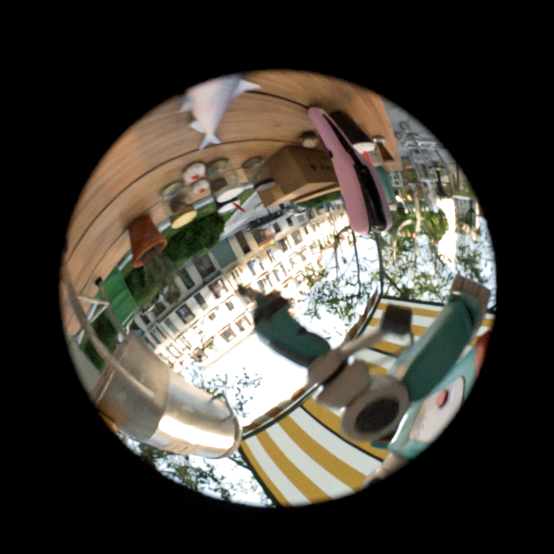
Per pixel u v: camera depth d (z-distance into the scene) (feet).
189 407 0.503
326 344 0.325
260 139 0.481
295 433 2.261
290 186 0.939
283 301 0.447
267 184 0.864
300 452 1.494
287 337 0.336
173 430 0.245
